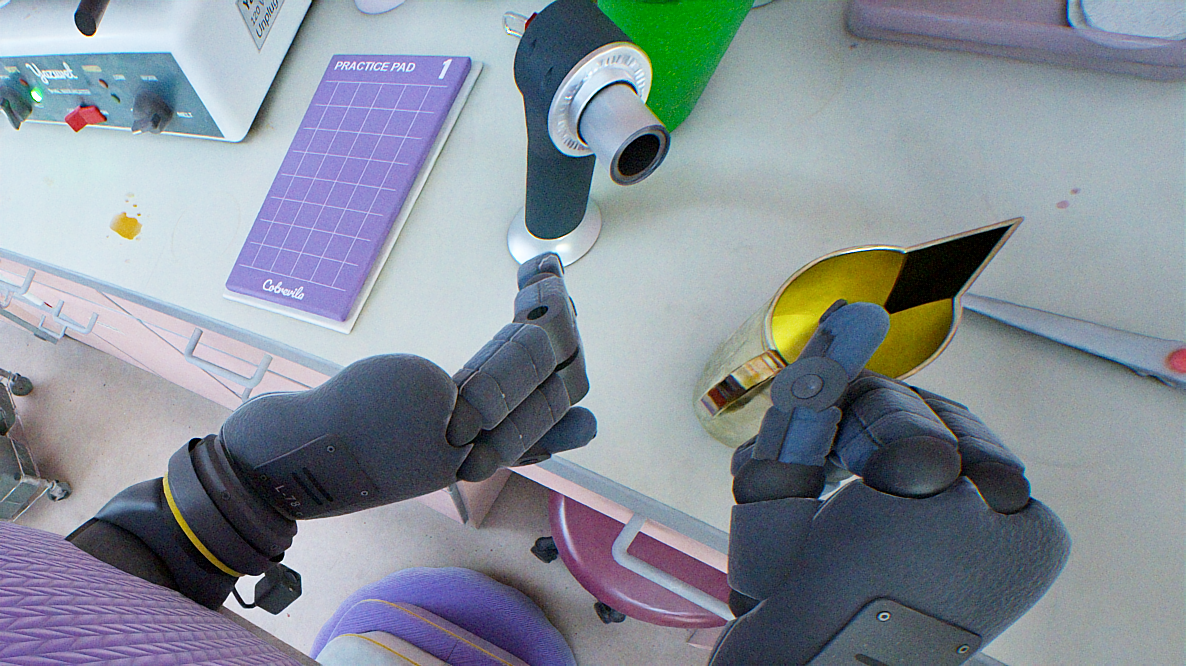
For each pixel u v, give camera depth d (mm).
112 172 480
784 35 235
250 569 208
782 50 236
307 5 359
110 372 1621
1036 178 191
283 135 387
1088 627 186
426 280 333
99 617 149
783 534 139
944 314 168
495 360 154
